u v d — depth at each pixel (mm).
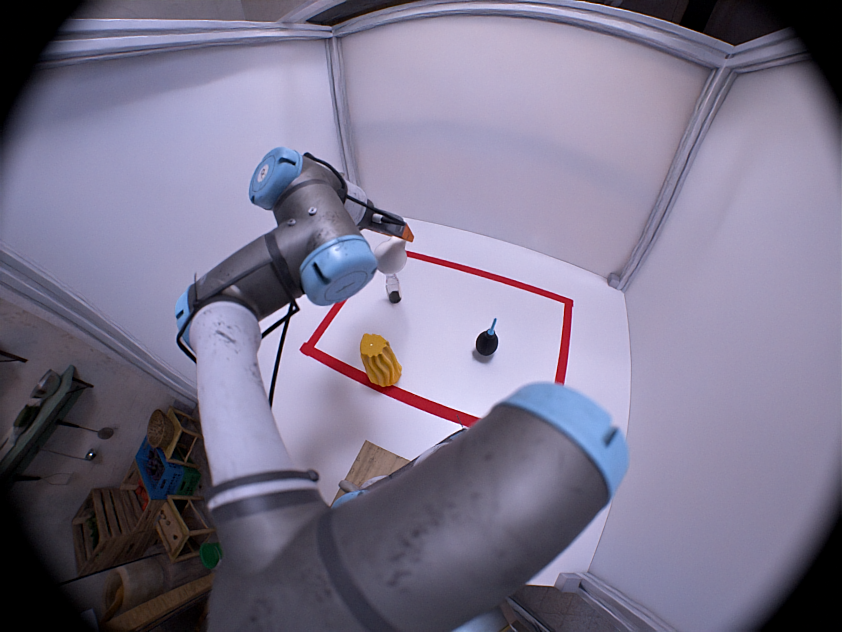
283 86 358
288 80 356
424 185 768
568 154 481
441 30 302
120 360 566
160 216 242
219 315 115
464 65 384
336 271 157
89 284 121
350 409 489
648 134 290
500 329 602
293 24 215
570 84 313
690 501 117
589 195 539
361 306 656
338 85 488
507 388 510
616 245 600
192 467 876
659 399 323
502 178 639
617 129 339
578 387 493
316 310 653
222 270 135
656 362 383
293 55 305
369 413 485
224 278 133
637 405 404
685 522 104
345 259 158
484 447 69
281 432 444
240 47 181
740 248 141
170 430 761
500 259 755
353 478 386
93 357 395
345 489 330
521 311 633
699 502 102
